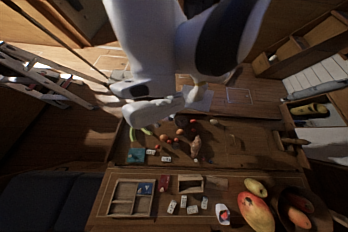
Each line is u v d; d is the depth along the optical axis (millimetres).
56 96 915
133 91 111
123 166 379
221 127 483
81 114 1140
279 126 514
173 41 109
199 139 418
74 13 1448
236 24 76
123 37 90
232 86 1538
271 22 1154
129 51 102
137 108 141
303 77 1400
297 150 449
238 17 73
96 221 309
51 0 1096
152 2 74
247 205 304
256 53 1603
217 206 338
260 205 295
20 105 910
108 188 346
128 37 88
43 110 1103
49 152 952
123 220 315
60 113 1124
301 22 1137
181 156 411
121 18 78
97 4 1788
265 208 289
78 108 1169
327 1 952
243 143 458
